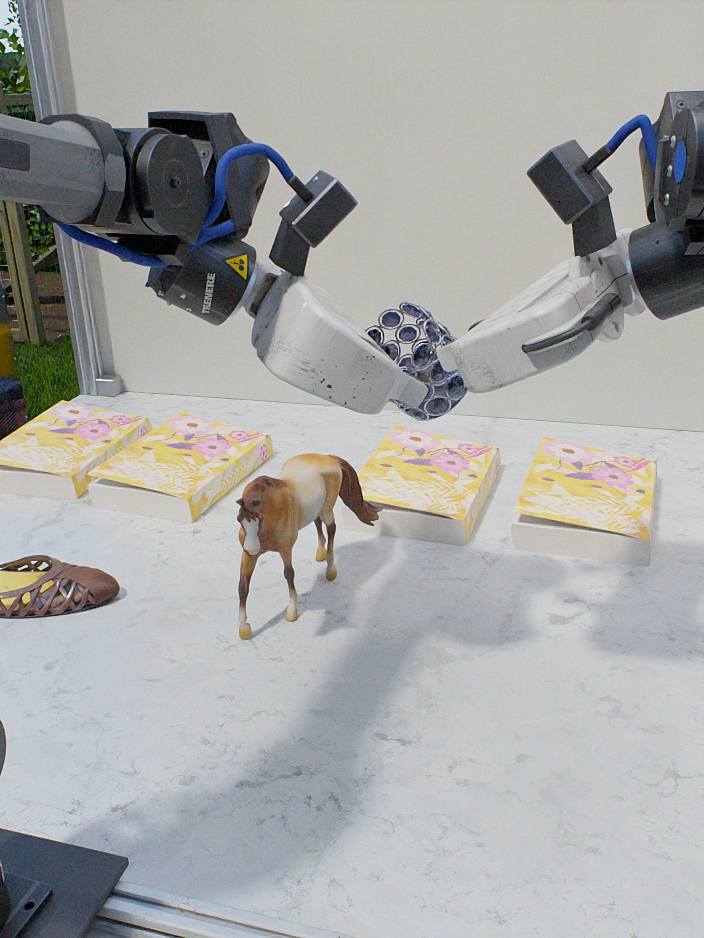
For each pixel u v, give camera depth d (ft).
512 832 1.823
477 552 2.895
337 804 1.909
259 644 2.461
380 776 1.981
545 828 1.830
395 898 1.686
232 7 3.652
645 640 2.420
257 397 4.335
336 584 2.740
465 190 3.674
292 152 3.816
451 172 3.661
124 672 2.363
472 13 3.409
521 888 1.697
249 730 2.136
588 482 3.082
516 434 3.829
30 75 3.913
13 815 1.910
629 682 2.257
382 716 2.167
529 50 3.403
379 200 3.791
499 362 1.707
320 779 1.979
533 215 3.636
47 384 13.264
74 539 3.069
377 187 3.772
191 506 3.139
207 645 2.464
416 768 2.001
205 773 2.007
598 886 1.696
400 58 3.545
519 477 3.421
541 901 1.669
